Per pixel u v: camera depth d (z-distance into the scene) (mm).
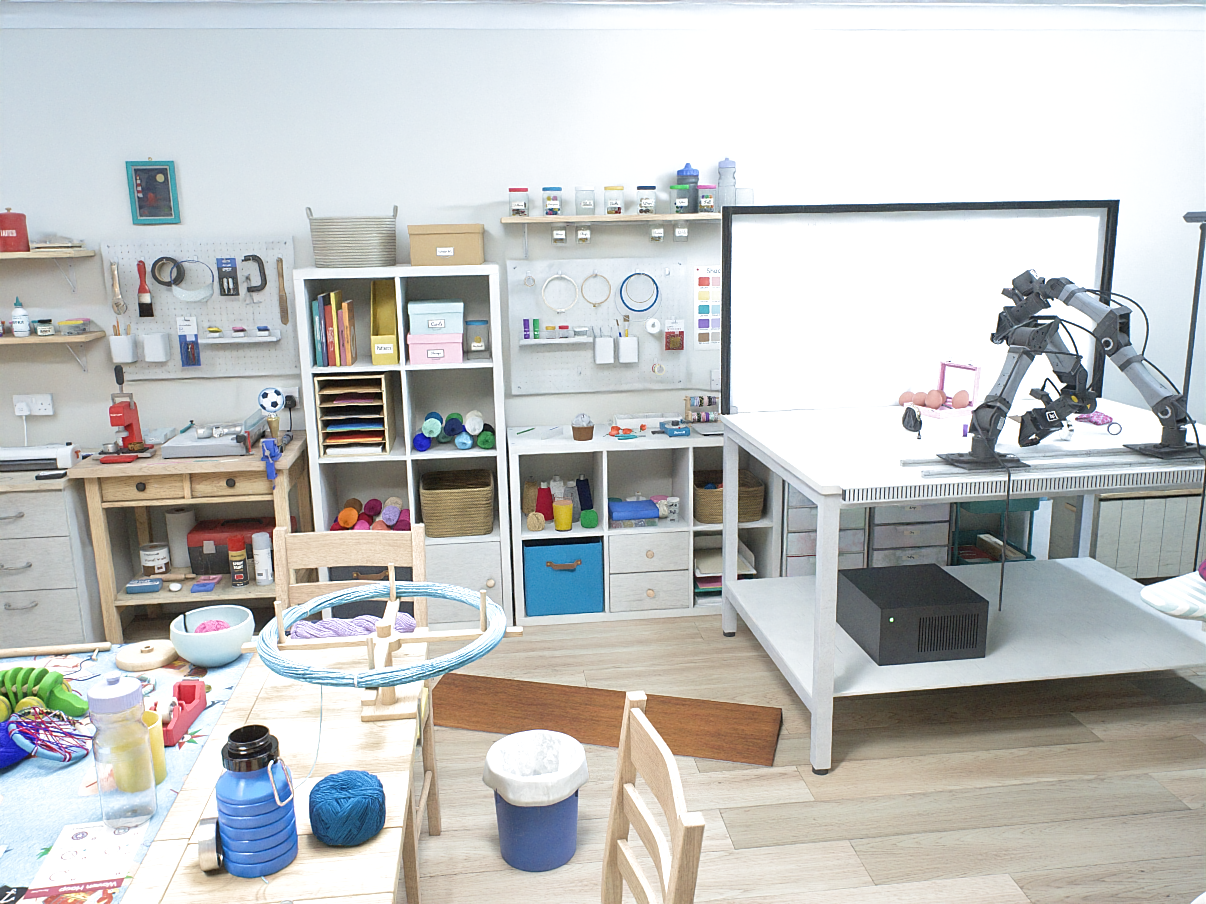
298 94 3956
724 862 2566
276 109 3958
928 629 3127
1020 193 4373
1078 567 3983
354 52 3945
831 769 2993
